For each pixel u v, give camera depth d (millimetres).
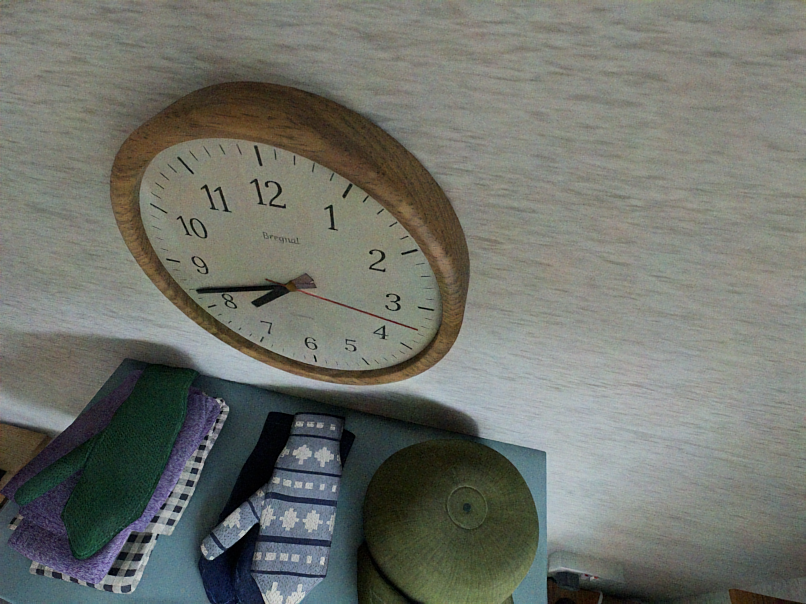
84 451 414
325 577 419
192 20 214
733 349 314
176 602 399
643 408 402
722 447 427
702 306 288
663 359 340
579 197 245
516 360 386
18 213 376
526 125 219
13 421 1096
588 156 225
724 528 597
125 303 463
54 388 778
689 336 314
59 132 291
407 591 390
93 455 413
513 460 510
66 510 377
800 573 680
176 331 489
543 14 181
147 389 462
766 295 270
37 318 547
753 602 636
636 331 322
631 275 281
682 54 181
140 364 574
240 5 204
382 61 210
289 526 425
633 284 287
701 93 191
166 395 458
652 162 220
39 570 399
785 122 192
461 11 186
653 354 338
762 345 305
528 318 337
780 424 375
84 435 440
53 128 290
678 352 330
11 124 295
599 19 178
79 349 599
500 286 316
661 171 222
